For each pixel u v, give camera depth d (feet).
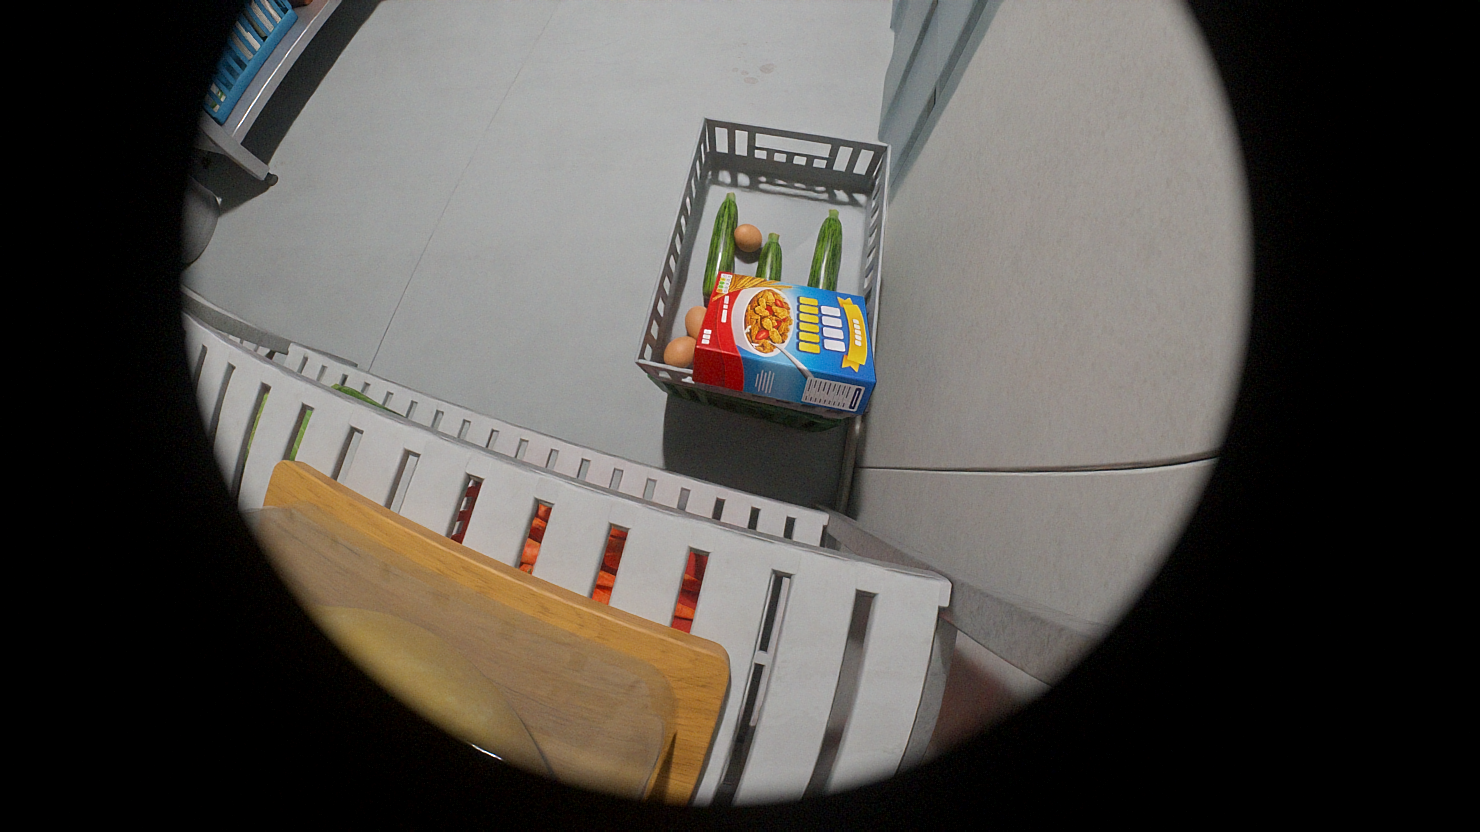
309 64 4.456
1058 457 0.918
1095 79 1.039
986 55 1.860
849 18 4.266
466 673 0.678
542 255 3.428
